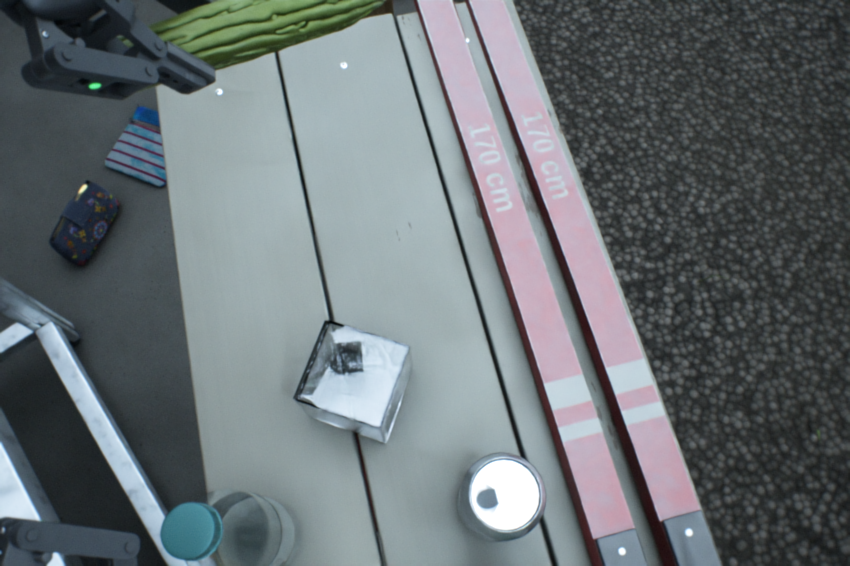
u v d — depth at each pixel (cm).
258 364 67.6
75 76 31.1
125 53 35.7
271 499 58.0
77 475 134.9
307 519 62.4
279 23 40.0
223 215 73.5
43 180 158.9
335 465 64.1
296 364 67.6
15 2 29.8
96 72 31.4
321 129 77.2
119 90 34.8
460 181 74.7
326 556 61.2
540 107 76.4
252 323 69.1
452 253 71.6
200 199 74.2
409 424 65.4
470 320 69.0
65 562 75.9
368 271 71.0
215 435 65.2
